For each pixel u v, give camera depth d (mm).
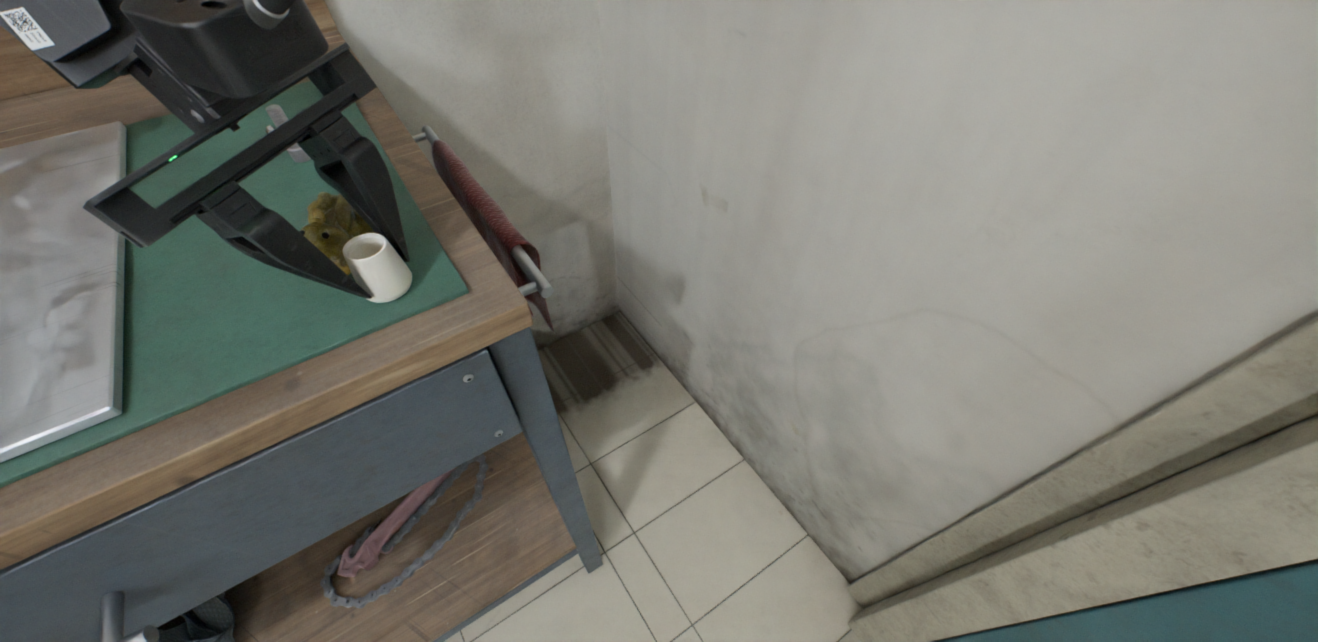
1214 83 294
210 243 364
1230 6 276
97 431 266
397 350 305
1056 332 434
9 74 513
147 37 170
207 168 428
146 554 296
